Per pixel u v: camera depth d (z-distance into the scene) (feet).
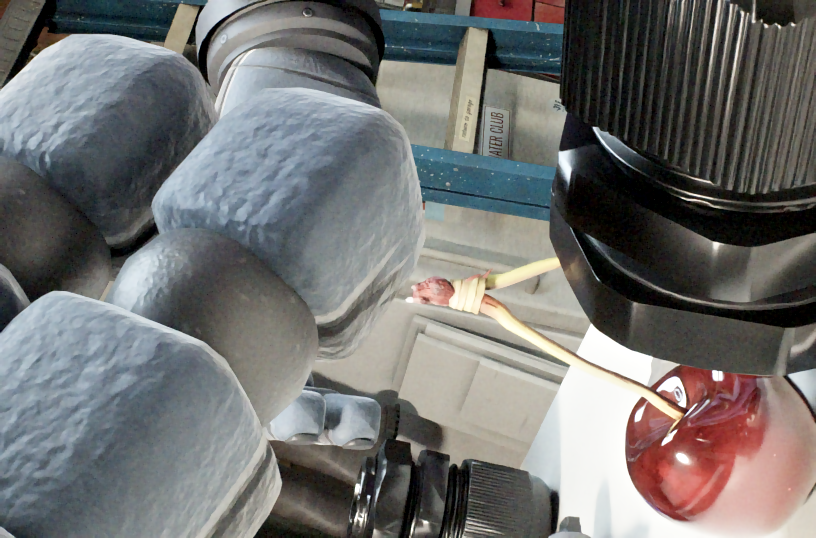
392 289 0.292
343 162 0.269
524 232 8.596
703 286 0.353
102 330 0.243
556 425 1.148
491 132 9.210
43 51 0.315
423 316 8.389
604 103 0.341
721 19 0.300
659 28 0.314
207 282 0.254
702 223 0.347
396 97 9.259
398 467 1.042
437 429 9.350
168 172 0.306
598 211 0.368
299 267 0.261
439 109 9.266
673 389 0.568
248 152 0.275
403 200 0.283
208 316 0.252
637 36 0.321
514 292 8.211
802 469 0.529
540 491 1.063
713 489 0.522
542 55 8.952
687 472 0.524
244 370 0.254
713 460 0.519
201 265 0.256
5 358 0.243
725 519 0.531
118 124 0.293
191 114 0.309
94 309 0.248
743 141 0.315
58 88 0.302
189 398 0.234
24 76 0.309
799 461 0.527
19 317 0.251
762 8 0.293
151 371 0.235
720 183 0.328
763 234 0.343
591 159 0.370
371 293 0.282
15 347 0.245
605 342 1.025
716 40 0.304
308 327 0.267
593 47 0.334
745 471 0.518
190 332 0.251
